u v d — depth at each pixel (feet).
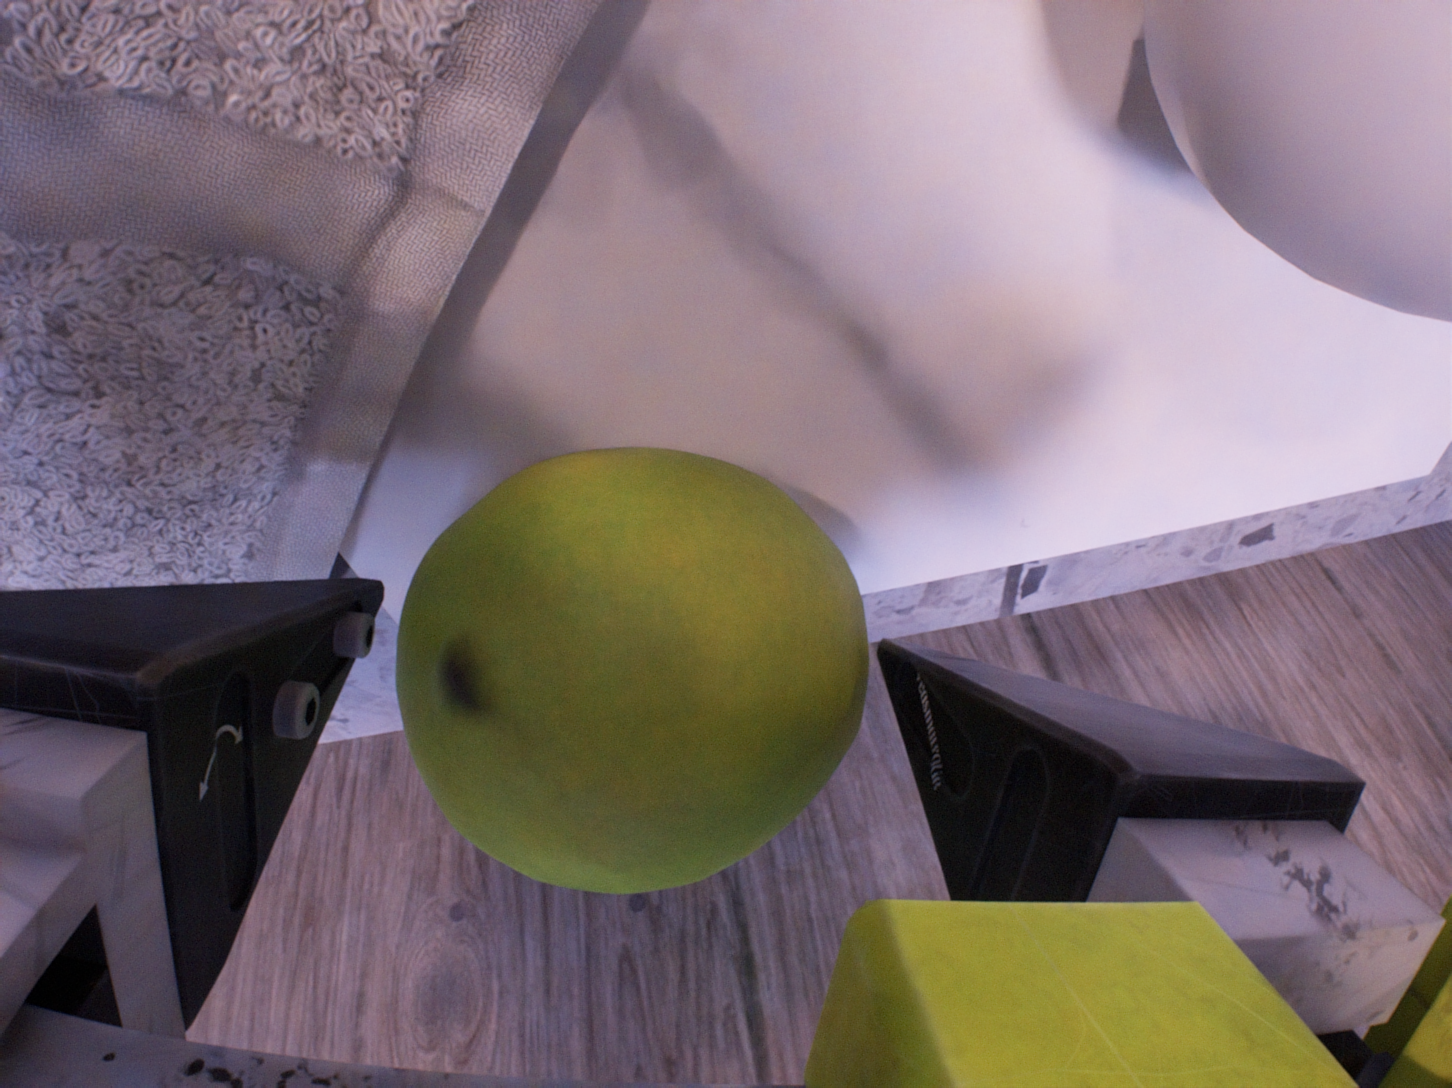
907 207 0.360
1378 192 0.193
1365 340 0.464
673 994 0.507
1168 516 0.571
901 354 0.424
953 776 0.306
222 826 0.214
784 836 0.568
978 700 0.289
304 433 0.367
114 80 0.221
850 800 0.579
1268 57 0.191
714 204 0.346
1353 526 0.649
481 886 0.567
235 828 0.224
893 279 0.388
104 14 0.206
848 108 0.323
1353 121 0.184
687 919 0.538
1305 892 0.181
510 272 0.356
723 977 0.511
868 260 0.378
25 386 0.277
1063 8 0.301
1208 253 0.401
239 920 0.224
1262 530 0.629
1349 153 0.190
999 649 0.646
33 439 0.293
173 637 0.192
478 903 0.559
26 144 0.217
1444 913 0.200
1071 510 0.548
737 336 0.400
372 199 0.300
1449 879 0.480
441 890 0.568
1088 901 0.211
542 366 0.396
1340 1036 0.189
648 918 0.541
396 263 0.325
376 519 0.457
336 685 0.304
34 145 0.218
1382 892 0.184
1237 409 0.495
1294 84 0.189
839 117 0.325
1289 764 0.221
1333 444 0.537
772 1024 0.489
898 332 0.413
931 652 0.370
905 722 0.352
